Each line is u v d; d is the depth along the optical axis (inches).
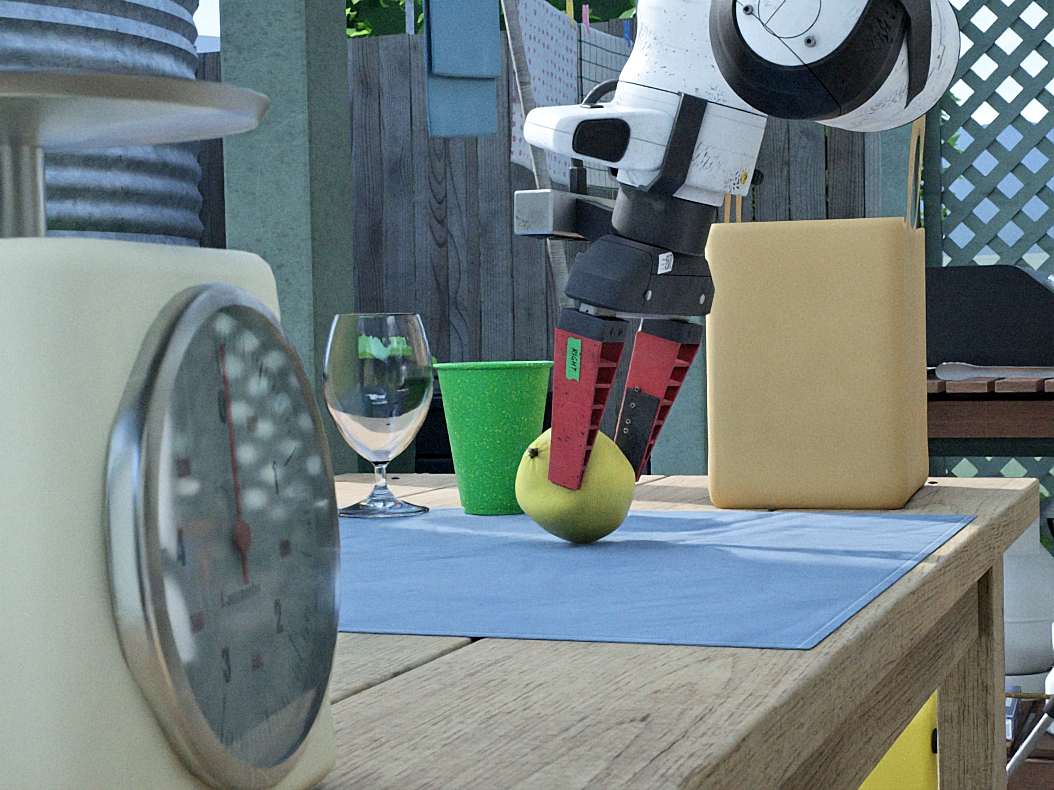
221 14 69.28
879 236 51.93
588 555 43.08
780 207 207.13
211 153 230.53
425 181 221.18
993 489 57.76
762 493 53.13
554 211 43.51
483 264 219.10
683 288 44.18
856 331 52.25
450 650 31.40
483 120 167.60
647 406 45.88
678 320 45.80
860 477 52.36
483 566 41.51
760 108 38.81
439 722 25.41
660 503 55.48
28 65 177.39
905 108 41.12
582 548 44.45
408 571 40.94
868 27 37.12
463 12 161.84
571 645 31.26
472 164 219.10
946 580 41.67
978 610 58.63
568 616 34.14
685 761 22.86
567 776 22.22
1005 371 137.95
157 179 191.33
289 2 68.31
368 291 224.24
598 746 23.76
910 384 54.77
